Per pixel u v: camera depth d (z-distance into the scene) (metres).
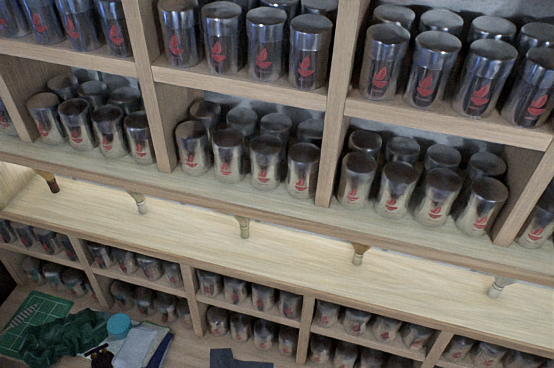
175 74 0.840
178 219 1.266
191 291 1.393
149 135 1.002
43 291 1.718
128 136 1.006
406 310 1.083
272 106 1.090
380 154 1.092
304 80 0.780
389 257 1.187
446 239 0.919
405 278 1.144
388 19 0.752
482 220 0.887
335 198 0.992
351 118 1.052
